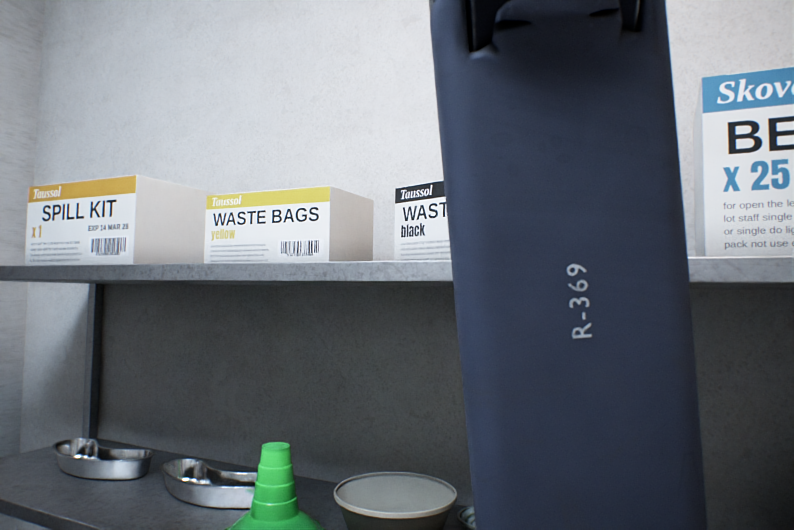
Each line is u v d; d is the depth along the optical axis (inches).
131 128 55.42
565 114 7.44
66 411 56.89
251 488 37.00
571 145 7.45
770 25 32.66
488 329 7.65
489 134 7.54
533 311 7.58
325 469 43.57
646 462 7.52
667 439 7.48
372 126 43.74
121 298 54.47
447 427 39.58
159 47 54.48
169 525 34.49
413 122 42.25
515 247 7.57
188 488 37.60
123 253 38.93
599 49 7.30
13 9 59.79
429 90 41.85
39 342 59.42
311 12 46.95
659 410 7.48
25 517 36.88
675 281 7.42
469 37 7.85
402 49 43.05
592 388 7.55
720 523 32.15
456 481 39.05
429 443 40.08
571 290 7.52
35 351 59.62
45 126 61.37
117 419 53.66
